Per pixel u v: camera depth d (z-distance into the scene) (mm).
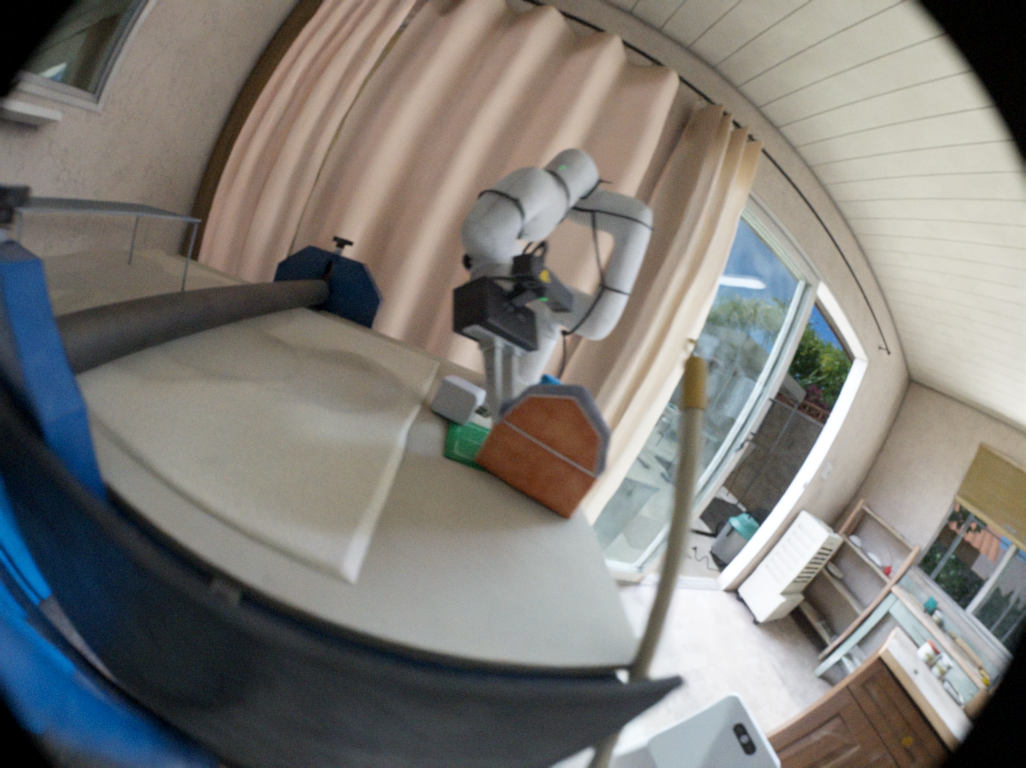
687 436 241
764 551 1679
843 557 1548
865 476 1615
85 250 361
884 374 1242
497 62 642
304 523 210
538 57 651
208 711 111
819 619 1385
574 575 292
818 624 1323
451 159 741
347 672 88
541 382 458
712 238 822
